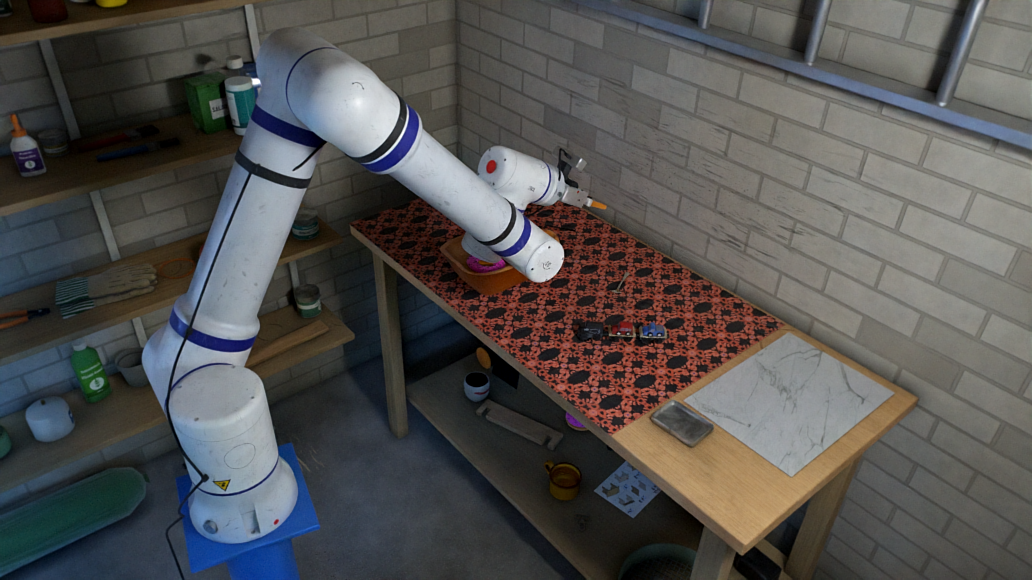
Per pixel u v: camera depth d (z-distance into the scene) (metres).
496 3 2.404
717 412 1.665
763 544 2.210
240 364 1.442
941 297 1.607
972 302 1.560
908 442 1.795
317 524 1.436
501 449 2.495
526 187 1.675
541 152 2.492
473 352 3.155
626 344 1.851
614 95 2.144
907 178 1.574
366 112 1.176
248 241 1.339
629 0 1.951
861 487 1.951
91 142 1.997
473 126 2.746
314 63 1.193
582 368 1.778
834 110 1.647
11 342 1.925
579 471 2.341
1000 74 1.374
